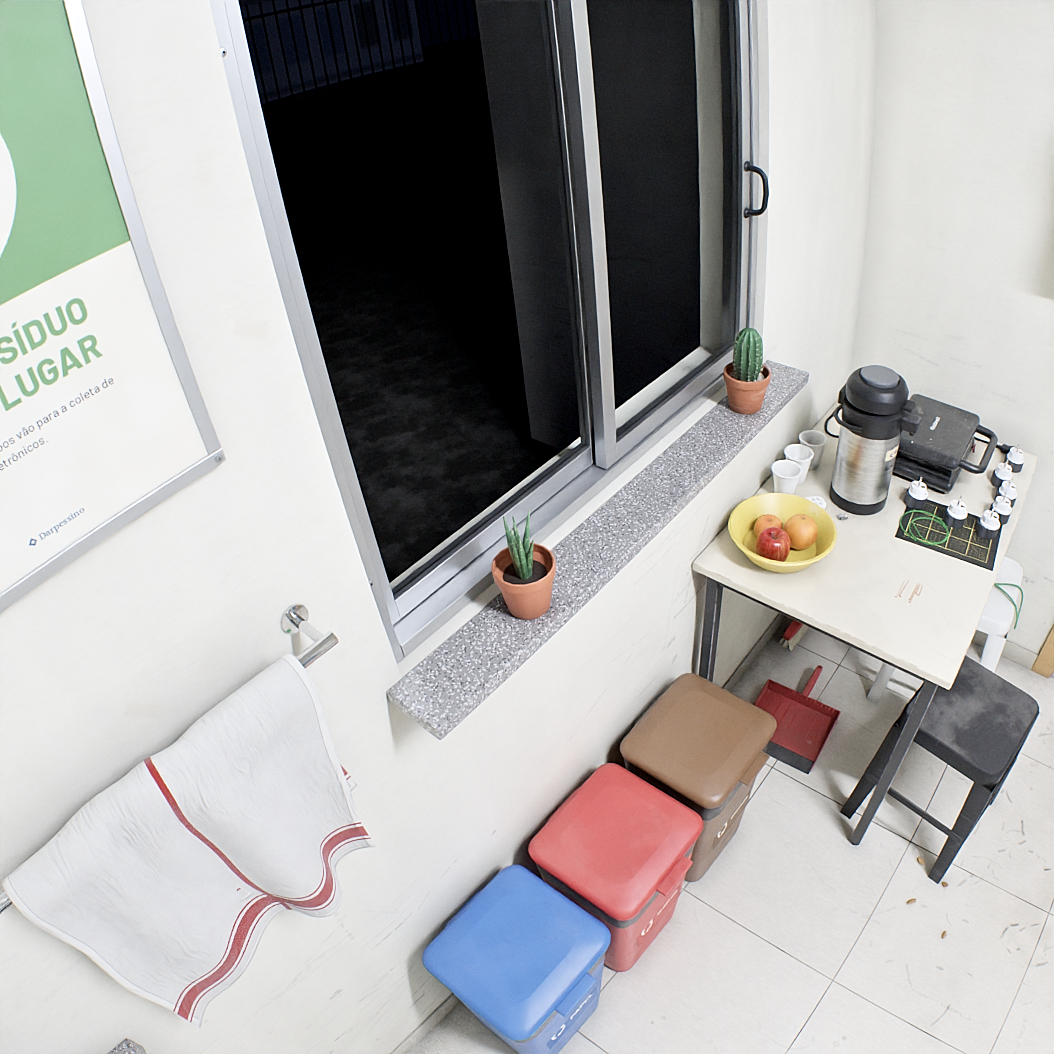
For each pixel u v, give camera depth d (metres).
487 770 1.240
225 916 0.766
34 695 0.572
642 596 1.449
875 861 1.698
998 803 1.741
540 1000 1.145
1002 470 1.606
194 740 0.653
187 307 0.569
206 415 0.607
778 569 1.495
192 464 0.617
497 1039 1.490
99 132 0.441
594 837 1.384
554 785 1.477
